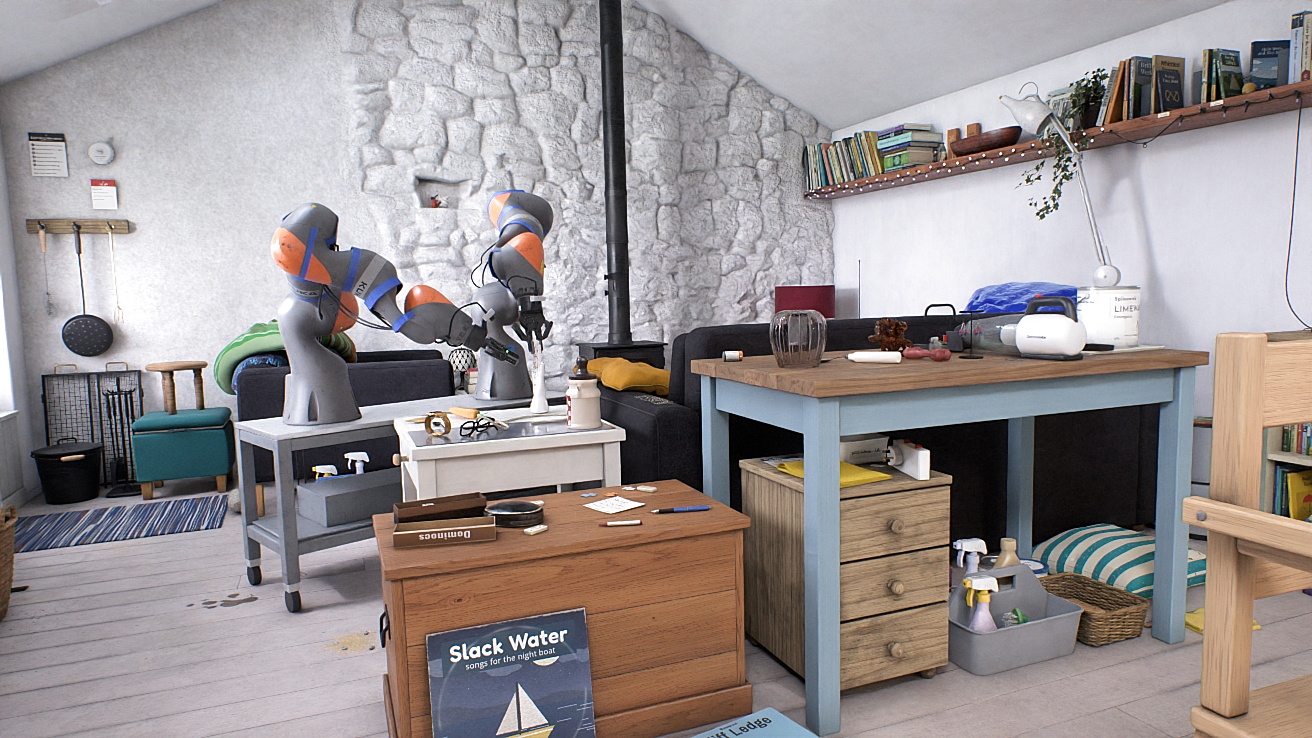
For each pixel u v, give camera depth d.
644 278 5.184
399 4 4.574
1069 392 1.937
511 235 2.638
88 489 3.958
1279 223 3.033
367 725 1.823
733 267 5.406
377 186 4.619
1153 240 3.497
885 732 1.742
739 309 5.452
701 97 5.234
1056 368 1.866
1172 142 3.393
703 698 1.779
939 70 4.401
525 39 4.794
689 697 1.771
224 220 4.366
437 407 2.927
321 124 4.501
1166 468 2.103
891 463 1.973
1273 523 0.651
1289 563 0.662
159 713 1.899
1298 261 2.981
